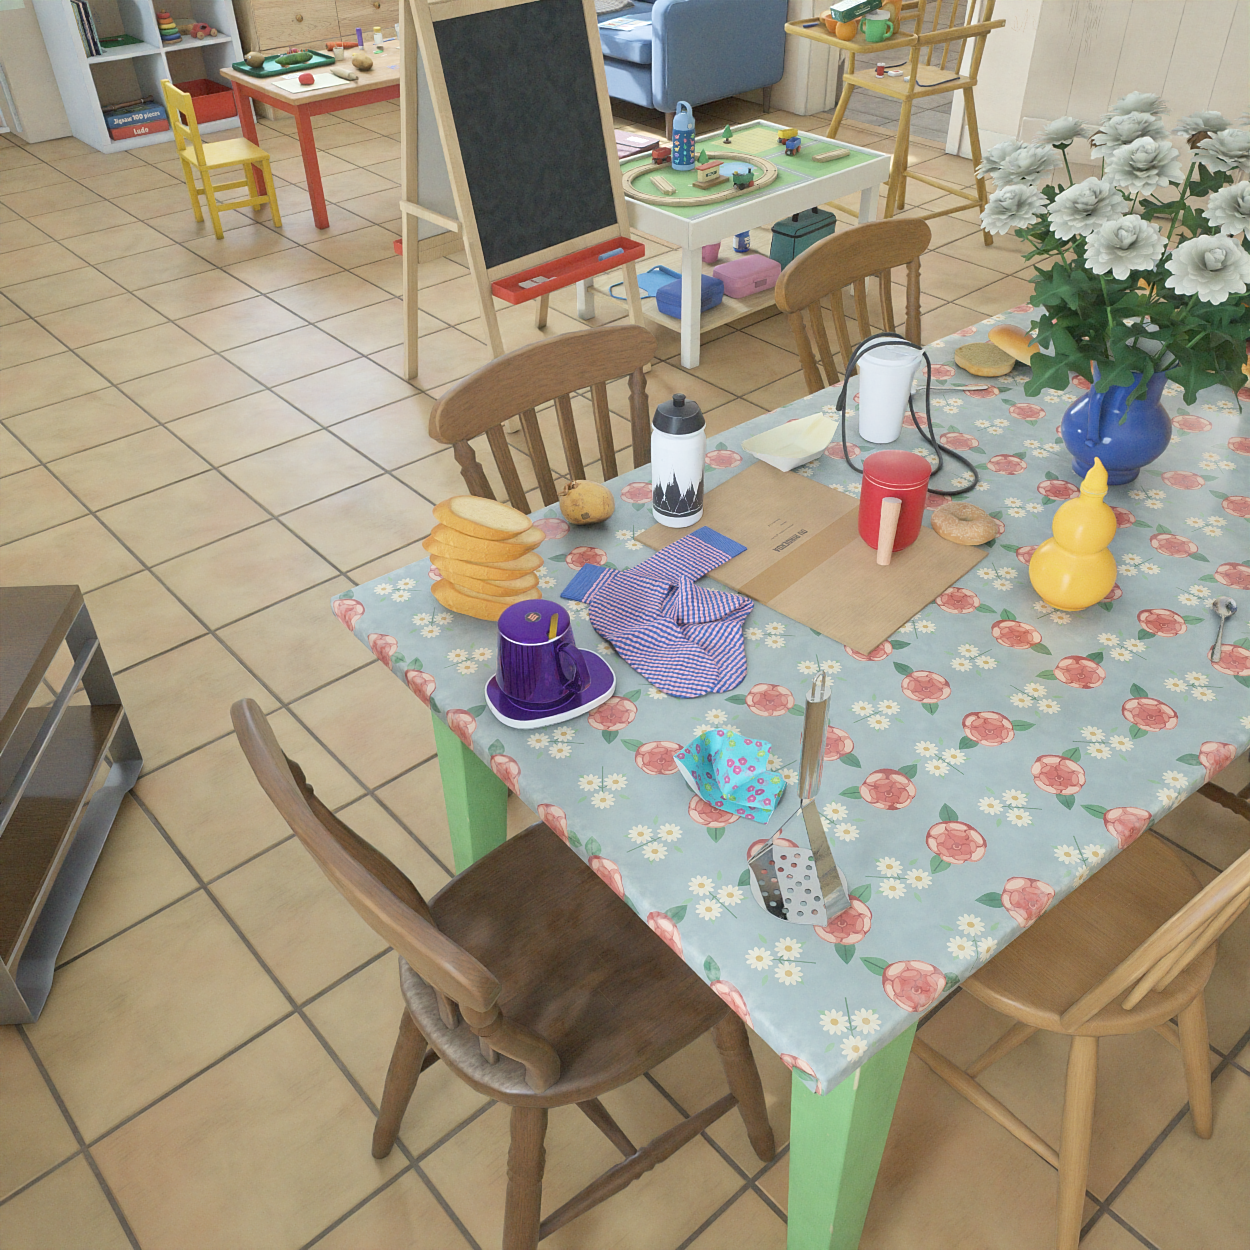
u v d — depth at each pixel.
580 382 1.972
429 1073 1.859
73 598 2.120
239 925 2.091
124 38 5.754
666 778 1.288
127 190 5.246
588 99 3.359
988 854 1.197
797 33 4.088
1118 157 1.416
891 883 1.170
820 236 4.058
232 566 2.963
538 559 1.481
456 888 1.572
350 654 2.680
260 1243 1.665
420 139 3.250
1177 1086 1.825
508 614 1.335
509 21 3.129
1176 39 4.407
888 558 1.542
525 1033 1.195
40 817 2.080
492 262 3.281
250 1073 1.867
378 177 5.356
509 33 3.138
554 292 4.299
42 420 3.582
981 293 4.215
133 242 4.747
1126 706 1.368
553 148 3.321
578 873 1.596
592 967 1.478
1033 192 1.474
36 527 3.118
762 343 3.931
